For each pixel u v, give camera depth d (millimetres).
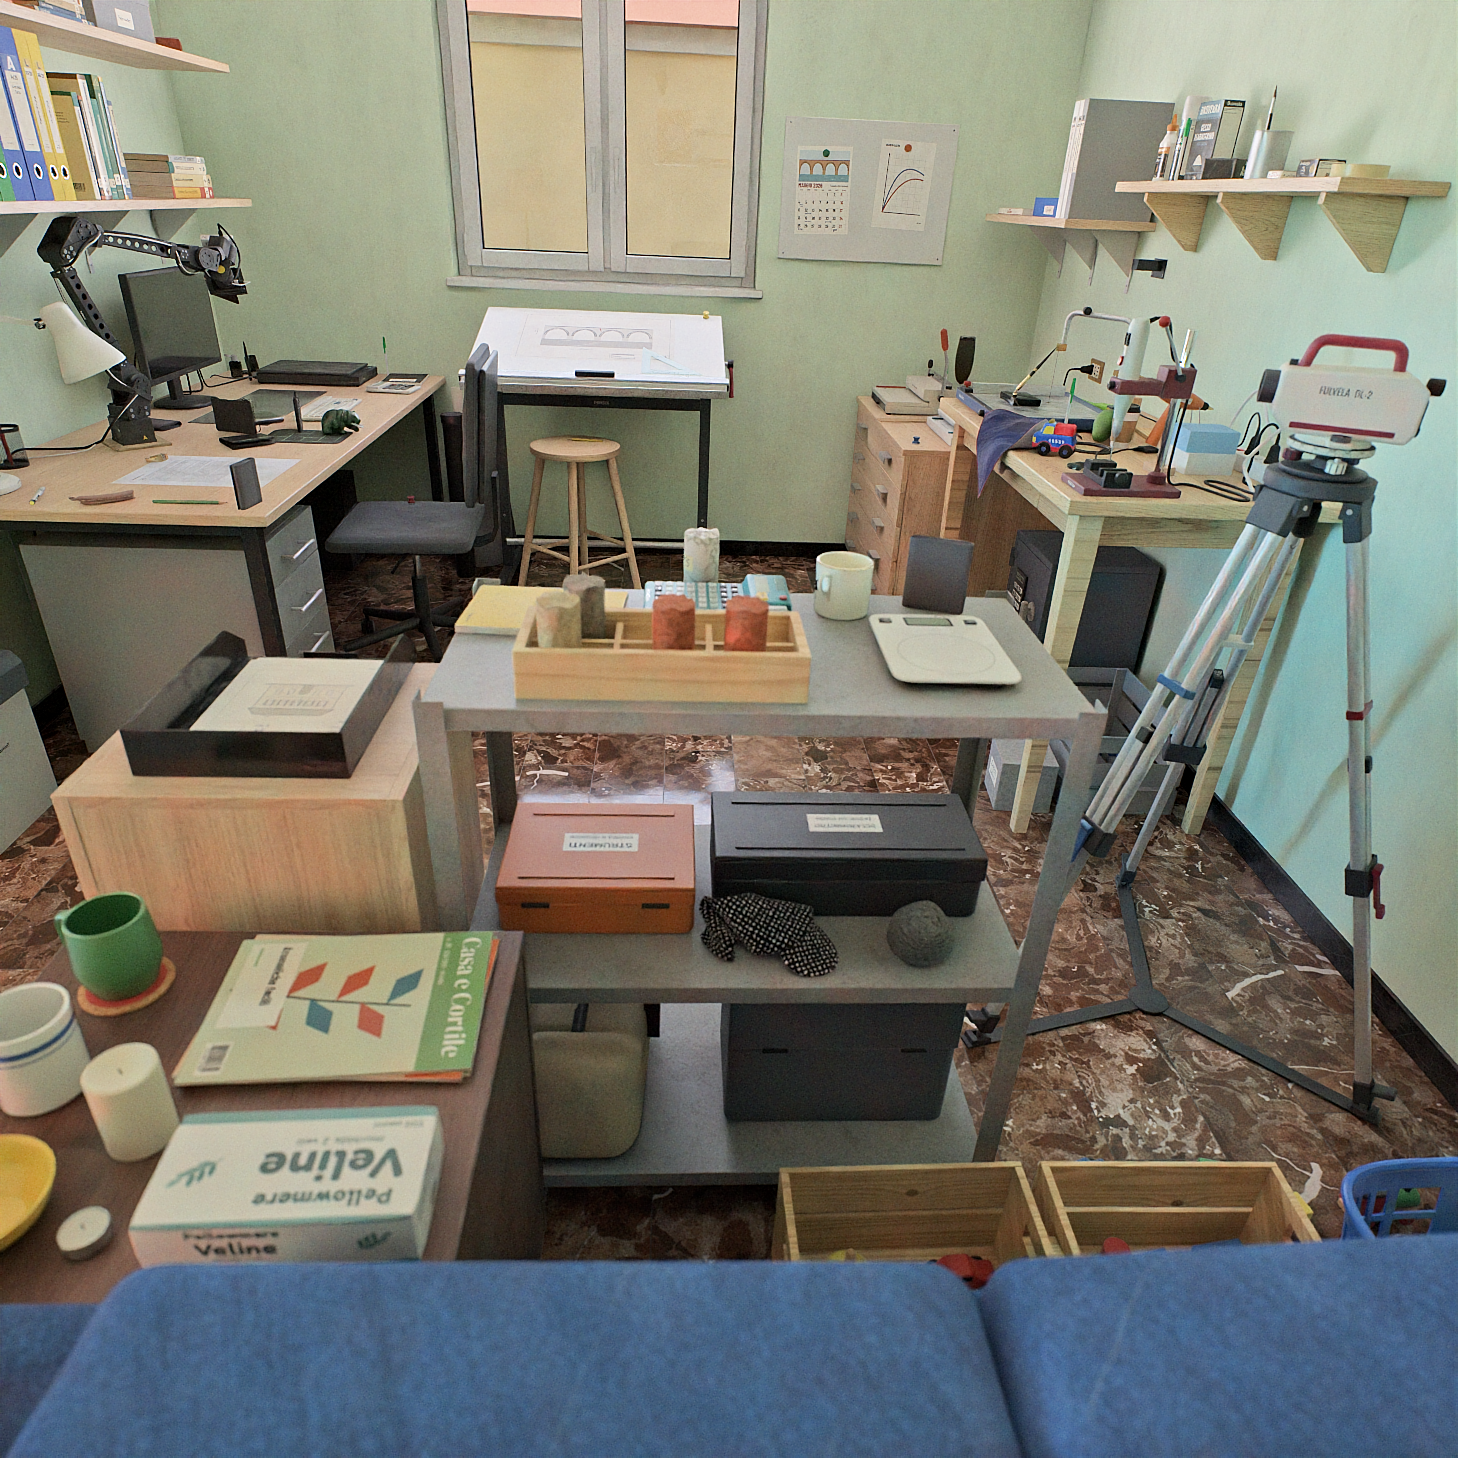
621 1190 1610
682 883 1385
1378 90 2083
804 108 3659
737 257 3956
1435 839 1897
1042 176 3801
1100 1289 615
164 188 3052
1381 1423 535
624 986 1320
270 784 1172
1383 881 2034
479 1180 945
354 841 1184
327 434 3025
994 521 3414
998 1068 1420
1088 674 2958
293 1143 852
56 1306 717
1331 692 2204
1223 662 2639
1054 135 3737
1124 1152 1715
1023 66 3626
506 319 3796
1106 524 2193
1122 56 3299
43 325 2280
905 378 4141
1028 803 2536
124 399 2804
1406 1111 1821
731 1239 1542
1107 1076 1865
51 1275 805
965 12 3539
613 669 1120
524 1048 1228
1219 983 2104
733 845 1428
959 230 3879
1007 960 1398
